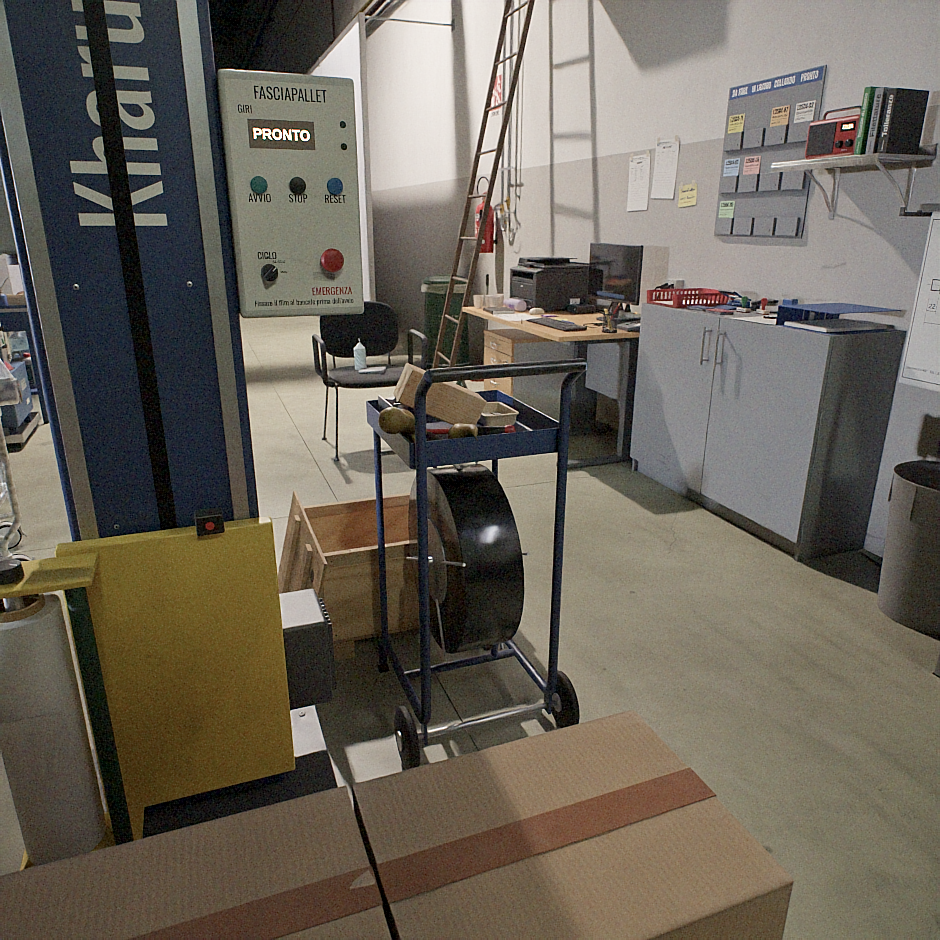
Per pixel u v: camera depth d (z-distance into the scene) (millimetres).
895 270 2736
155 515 1383
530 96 5308
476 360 6938
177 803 1589
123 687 1407
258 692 1515
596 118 4525
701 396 3303
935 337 2417
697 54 3610
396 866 746
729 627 2425
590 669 2195
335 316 4306
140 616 1377
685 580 2742
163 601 1384
